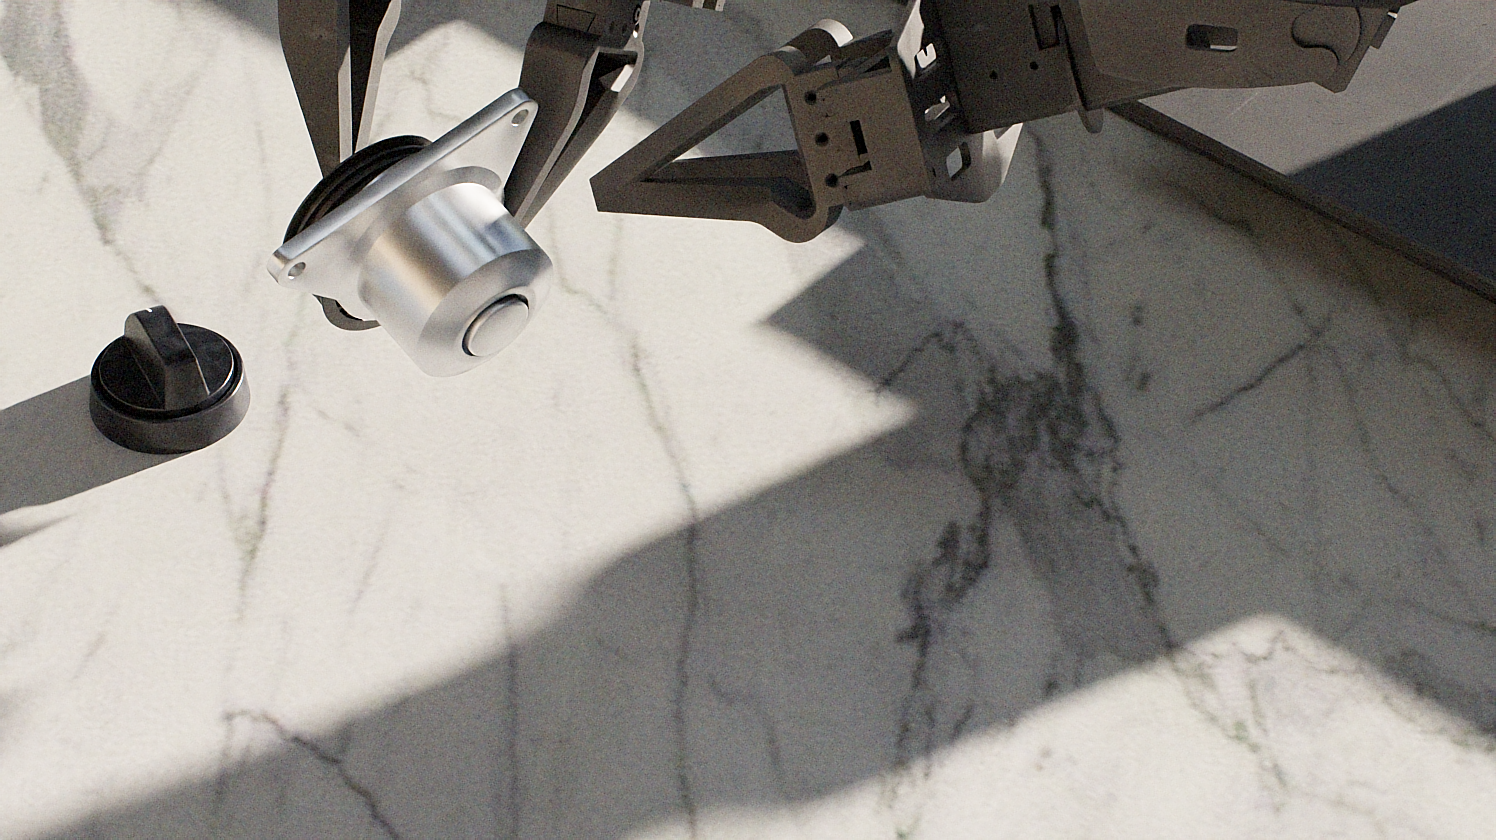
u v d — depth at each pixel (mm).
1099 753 1066
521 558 1119
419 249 1073
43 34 1308
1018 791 1054
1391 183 1205
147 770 1052
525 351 1189
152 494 1136
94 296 1204
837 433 1164
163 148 1262
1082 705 1080
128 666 1082
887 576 1117
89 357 1182
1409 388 1186
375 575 1112
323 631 1095
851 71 1032
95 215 1235
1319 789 1057
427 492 1140
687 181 1078
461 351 1085
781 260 1226
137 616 1097
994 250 1232
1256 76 1026
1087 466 1155
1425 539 1135
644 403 1172
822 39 1099
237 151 1262
